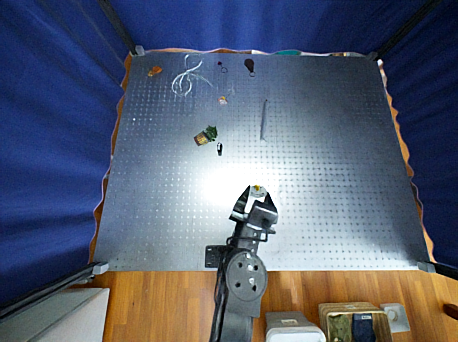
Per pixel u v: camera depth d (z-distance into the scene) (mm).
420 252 505
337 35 611
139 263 479
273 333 852
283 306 1060
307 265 488
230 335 205
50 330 691
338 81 656
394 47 630
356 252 500
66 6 407
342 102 632
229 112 609
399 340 1030
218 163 560
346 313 968
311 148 581
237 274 180
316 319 1047
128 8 525
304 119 610
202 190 536
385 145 591
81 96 448
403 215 531
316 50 672
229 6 526
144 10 534
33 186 339
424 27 538
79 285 1062
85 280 987
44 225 364
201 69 654
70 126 418
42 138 351
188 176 546
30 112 332
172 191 533
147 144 572
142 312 1034
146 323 1020
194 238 499
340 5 518
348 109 625
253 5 526
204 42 634
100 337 945
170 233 501
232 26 585
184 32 606
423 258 501
